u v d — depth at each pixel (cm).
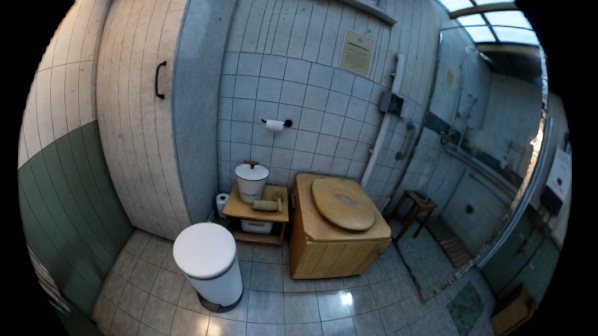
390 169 123.1
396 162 120.1
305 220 74.0
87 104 25.4
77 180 26.0
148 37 27.1
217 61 69.0
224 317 54.5
